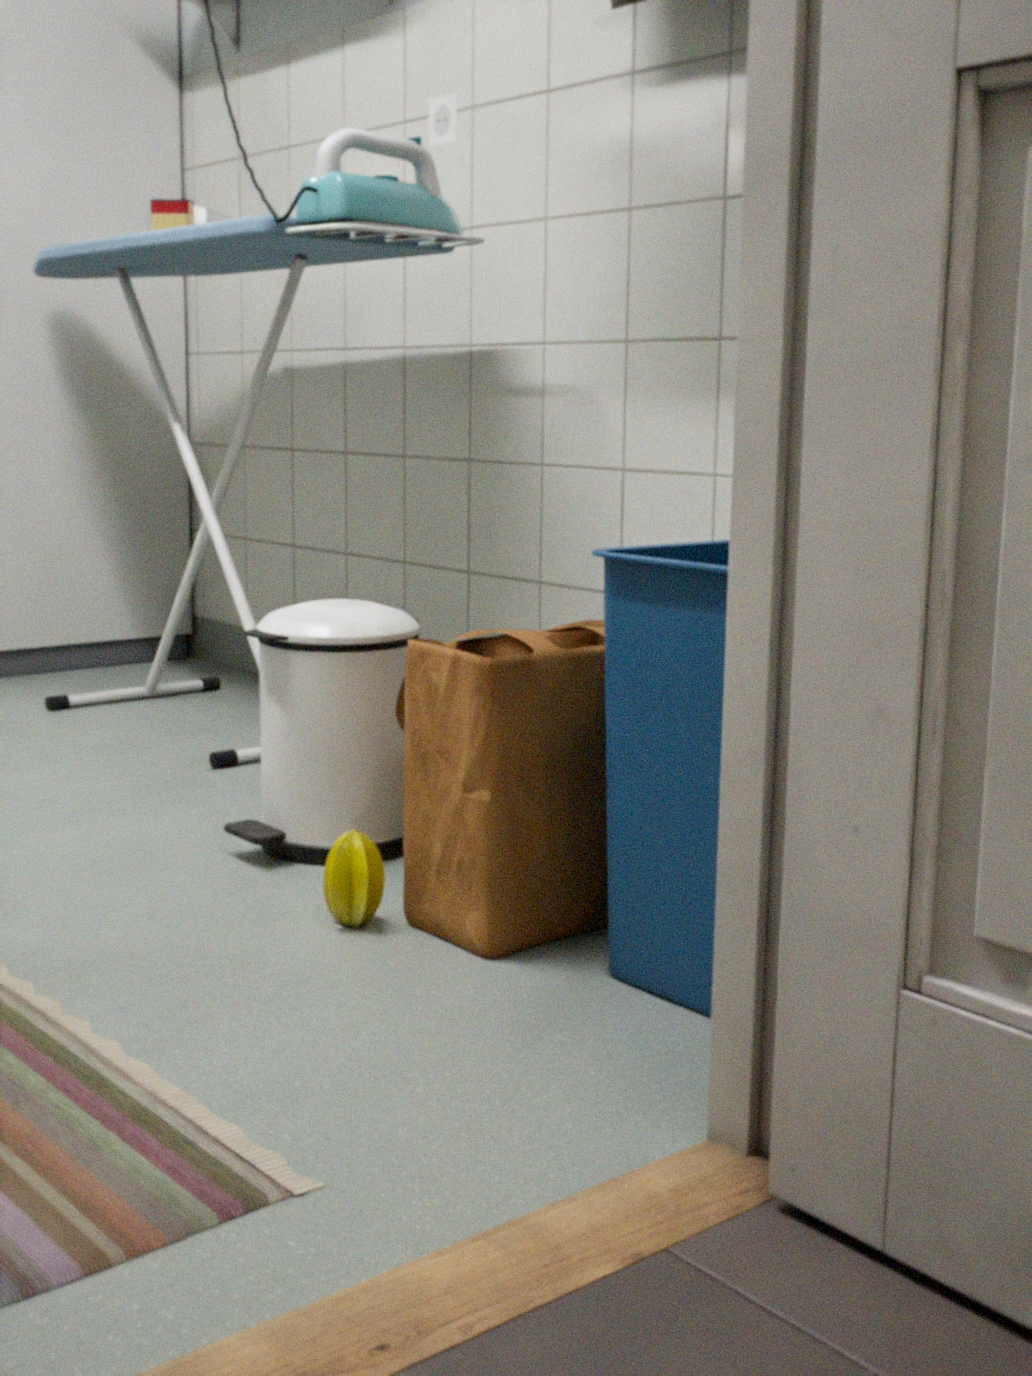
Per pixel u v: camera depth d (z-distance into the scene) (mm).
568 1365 1010
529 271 2645
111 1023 1548
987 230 992
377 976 1685
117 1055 1471
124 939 1788
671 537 2451
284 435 3303
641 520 2499
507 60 2632
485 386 2768
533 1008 1602
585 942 1800
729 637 1240
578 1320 1060
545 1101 1390
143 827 2253
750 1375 1003
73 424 3432
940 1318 1068
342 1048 1497
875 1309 1078
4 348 3311
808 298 1159
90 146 3365
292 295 2676
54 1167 1247
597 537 2583
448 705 1752
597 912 1831
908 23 1005
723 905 1276
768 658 1211
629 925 1653
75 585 3490
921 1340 1043
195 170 3474
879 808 1089
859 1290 1100
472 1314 1058
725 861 1269
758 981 1260
